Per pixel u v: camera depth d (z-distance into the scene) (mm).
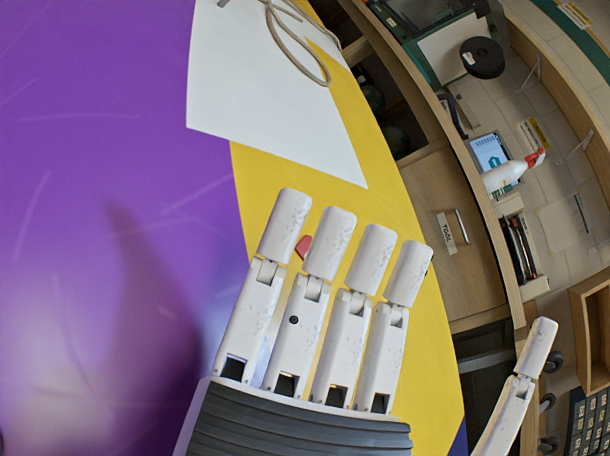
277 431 63
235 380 85
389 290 118
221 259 154
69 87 102
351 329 106
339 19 1836
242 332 94
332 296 217
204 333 127
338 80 486
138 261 115
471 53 810
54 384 59
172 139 155
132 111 136
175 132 159
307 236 219
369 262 113
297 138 272
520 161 587
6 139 66
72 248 90
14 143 70
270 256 108
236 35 268
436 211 730
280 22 382
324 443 65
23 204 73
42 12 76
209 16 241
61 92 97
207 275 143
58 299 77
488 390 977
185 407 101
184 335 118
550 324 85
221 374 85
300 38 441
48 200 85
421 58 962
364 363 108
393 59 880
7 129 66
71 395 63
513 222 805
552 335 82
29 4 62
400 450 68
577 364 654
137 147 134
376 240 112
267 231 109
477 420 964
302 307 105
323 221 112
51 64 90
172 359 108
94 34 119
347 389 94
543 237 930
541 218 941
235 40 261
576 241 801
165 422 89
